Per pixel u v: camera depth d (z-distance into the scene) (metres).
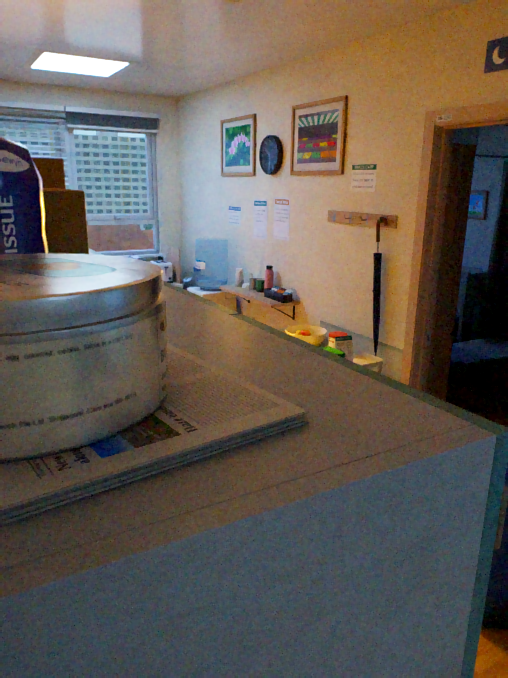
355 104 3.085
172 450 0.300
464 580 0.370
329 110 3.272
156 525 0.249
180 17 2.660
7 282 0.307
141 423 0.334
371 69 2.943
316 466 0.303
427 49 2.608
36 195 0.547
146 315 0.326
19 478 0.270
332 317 3.523
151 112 5.068
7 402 0.276
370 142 3.020
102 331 0.295
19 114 4.543
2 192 0.514
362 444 0.330
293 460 0.310
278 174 3.852
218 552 0.252
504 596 2.240
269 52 3.332
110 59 3.578
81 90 4.720
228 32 2.908
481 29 2.350
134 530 0.245
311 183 3.533
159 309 0.346
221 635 0.266
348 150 3.185
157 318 0.341
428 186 2.696
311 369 0.463
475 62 2.395
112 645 0.234
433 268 2.834
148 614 0.240
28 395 0.278
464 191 3.213
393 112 2.846
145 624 0.241
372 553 0.311
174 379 0.409
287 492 0.277
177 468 0.299
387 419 0.366
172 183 5.338
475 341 5.610
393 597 0.332
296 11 2.539
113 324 0.301
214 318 0.634
